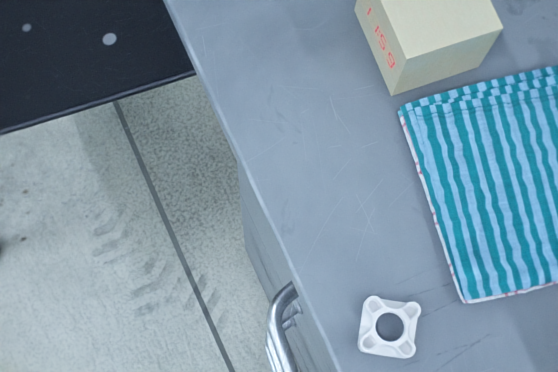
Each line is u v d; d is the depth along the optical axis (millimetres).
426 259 525
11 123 821
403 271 523
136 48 850
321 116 546
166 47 847
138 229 1278
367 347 508
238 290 1258
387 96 550
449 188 524
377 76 554
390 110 548
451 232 518
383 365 508
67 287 1255
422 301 518
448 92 544
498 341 513
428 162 532
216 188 1295
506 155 532
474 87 546
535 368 509
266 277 1066
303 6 565
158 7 867
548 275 510
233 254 1271
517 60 558
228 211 1287
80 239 1273
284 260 534
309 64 555
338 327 514
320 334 515
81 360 1229
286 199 533
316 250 525
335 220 530
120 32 859
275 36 560
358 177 537
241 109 547
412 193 535
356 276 522
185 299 1254
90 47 855
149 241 1274
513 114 539
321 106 548
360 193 534
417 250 526
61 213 1282
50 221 1279
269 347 785
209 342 1239
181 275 1262
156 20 861
